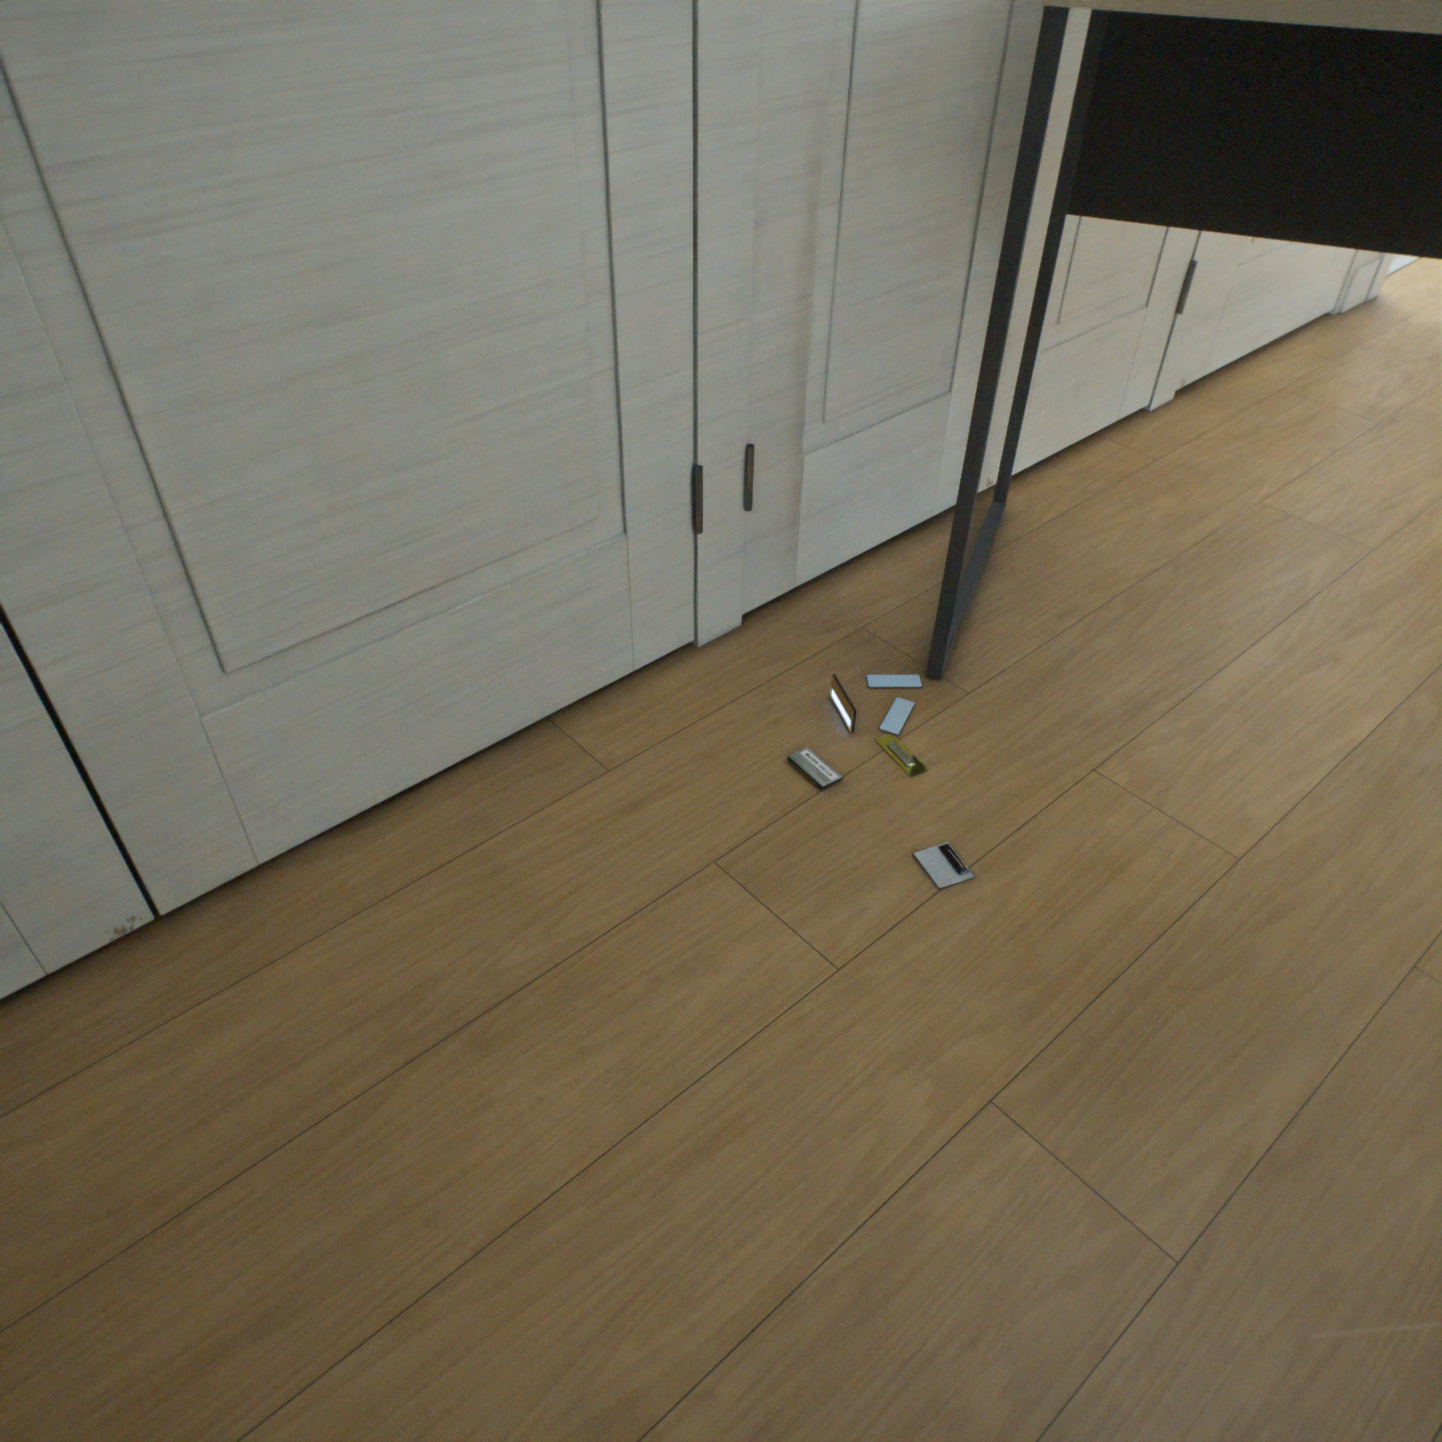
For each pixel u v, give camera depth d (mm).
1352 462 1912
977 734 1368
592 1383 818
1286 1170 948
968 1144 963
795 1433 795
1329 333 2346
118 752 1002
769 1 1059
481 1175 937
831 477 1510
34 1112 977
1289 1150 961
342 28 824
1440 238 1327
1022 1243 899
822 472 1491
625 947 1118
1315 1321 856
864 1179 938
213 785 1089
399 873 1189
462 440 1080
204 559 964
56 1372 821
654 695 1419
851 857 1213
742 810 1266
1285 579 1635
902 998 1076
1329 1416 807
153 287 827
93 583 909
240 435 929
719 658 1479
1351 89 1271
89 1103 984
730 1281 874
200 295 852
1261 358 2243
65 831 1007
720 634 1516
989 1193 930
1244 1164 951
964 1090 1002
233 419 919
